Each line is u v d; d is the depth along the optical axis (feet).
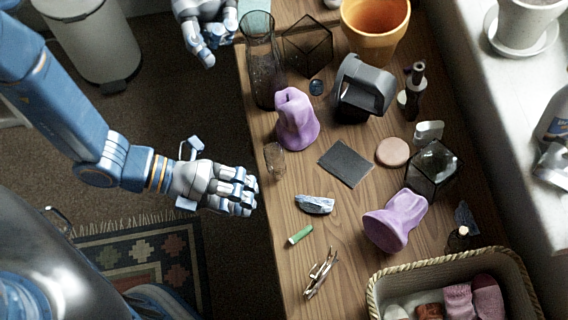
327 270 3.442
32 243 2.952
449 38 4.192
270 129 3.971
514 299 3.276
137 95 7.189
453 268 3.287
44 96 2.320
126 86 7.081
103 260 6.312
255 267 6.262
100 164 2.753
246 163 6.782
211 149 6.866
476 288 3.267
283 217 3.704
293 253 3.603
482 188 3.755
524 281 3.144
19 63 2.168
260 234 6.417
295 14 4.407
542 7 2.990
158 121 7.034
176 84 7.245
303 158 3.875
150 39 7.529
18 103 2.366
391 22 4.063
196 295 6.131
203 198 2.999
